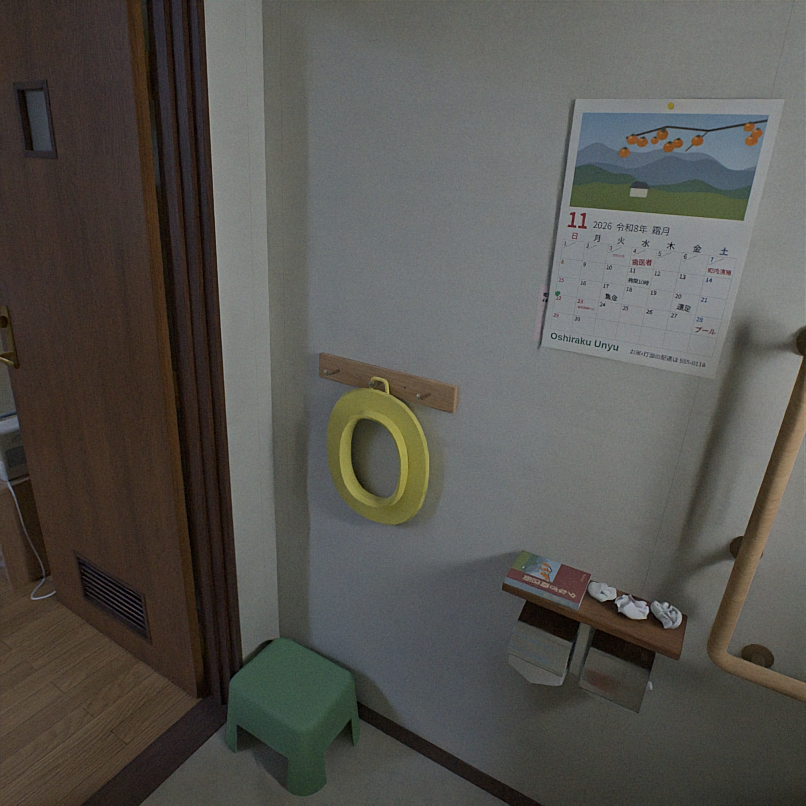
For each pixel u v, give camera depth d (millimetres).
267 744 1487
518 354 1107
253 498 1529
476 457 1225
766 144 810
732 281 883
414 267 1167
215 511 1442
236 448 1426
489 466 1215
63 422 1632
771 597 996
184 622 1614
